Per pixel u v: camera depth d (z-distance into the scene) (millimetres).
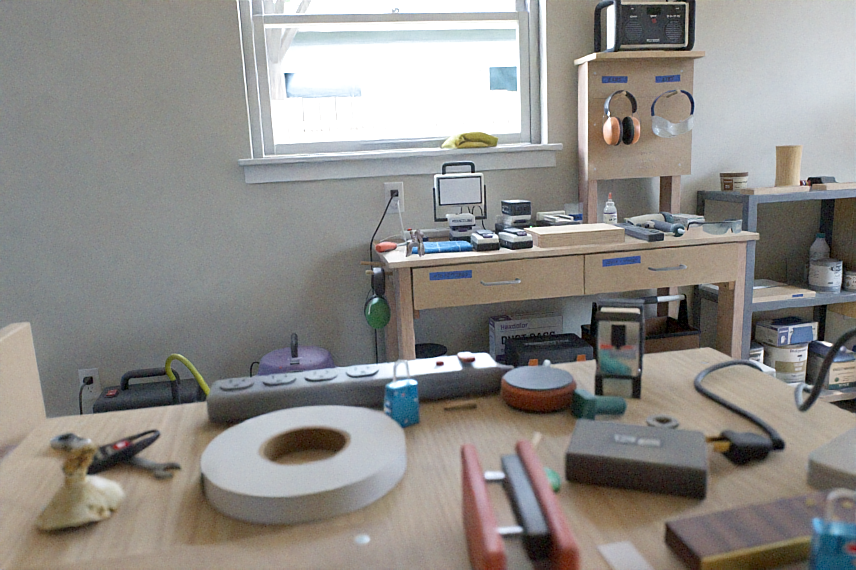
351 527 437
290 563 401
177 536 445
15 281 2228
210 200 2294
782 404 612
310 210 2363
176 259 2311
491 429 592
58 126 2162
